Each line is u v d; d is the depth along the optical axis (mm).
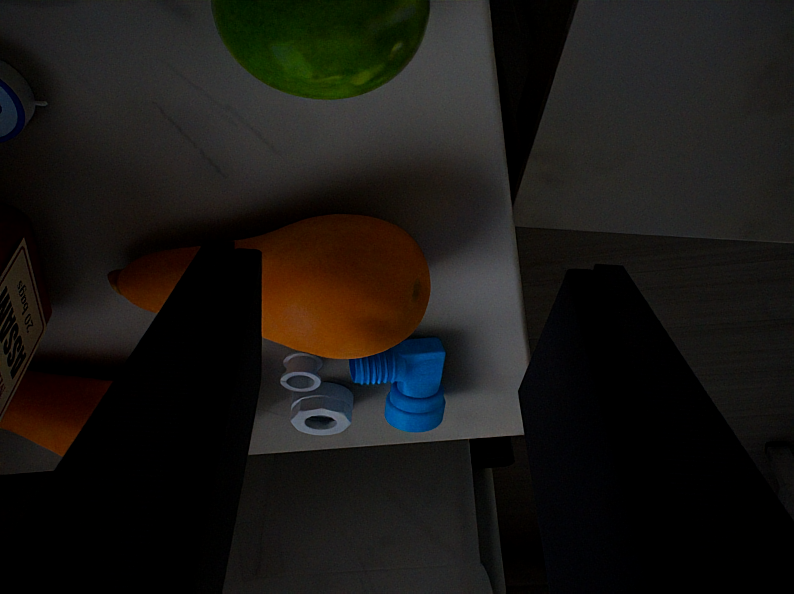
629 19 327
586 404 61
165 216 340
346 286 292
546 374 72
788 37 334
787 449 1888
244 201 334
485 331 398
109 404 52
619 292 66
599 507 56
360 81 230
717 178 388
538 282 1501
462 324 394
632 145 373
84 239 350
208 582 53
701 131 367
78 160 319
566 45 335
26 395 394
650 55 339
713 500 50
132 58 285
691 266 1471
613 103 356
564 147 373
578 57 339
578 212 403
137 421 51
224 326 60
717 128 366
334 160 319
